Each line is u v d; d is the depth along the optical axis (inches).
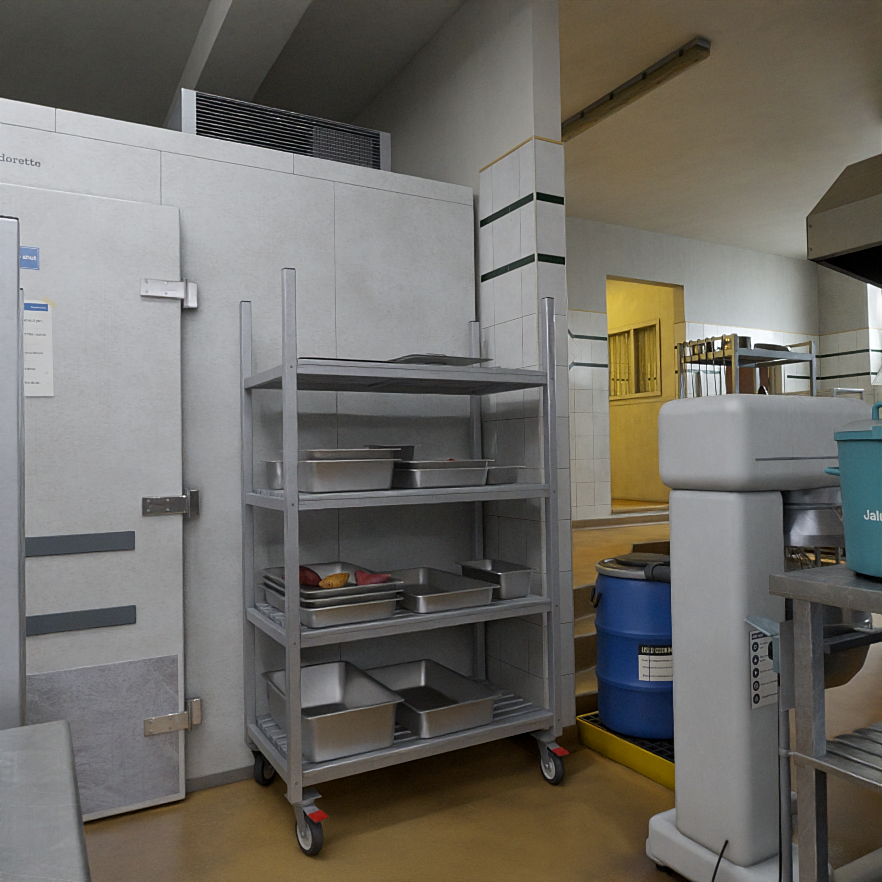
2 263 35.01
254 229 106.06
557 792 97.83
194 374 101.43
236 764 102.82
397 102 153.86
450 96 134.33
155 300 96.14
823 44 144.74
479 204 125.76
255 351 105.67
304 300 109.48
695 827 73.76
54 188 93.53
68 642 90.13
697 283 278.16
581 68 152.62
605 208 241.06
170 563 96.20
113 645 92.59
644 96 165.12
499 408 120.08
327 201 111.67
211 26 127.03
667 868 78.68
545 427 102.48
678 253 273.59
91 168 95.70
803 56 149.10
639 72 154.58
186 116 108.25
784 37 142.09
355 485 89.53
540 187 111.98
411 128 148.22
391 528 115.50
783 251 296.92
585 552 193.35
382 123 160.50
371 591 88.98
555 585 101.59
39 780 27.26
